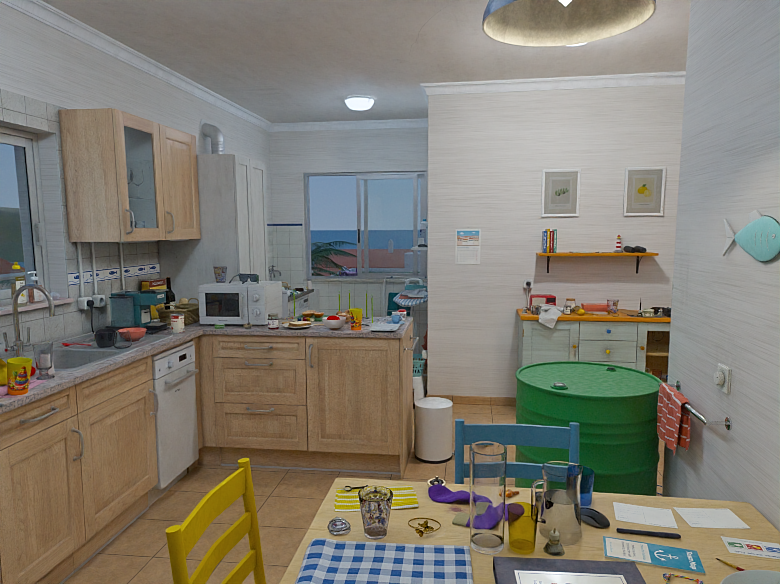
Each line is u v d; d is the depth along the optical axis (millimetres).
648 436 2290
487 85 4694
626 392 2296
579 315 4484
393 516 1584
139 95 4011
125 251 3845
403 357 3512
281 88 4875
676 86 4530
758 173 1655
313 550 1401
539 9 1339
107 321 3664
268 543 2855
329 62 4120
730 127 1837
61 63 3262
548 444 1952
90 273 3497
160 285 4090
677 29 3514
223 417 3680
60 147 3241
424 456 3808
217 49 3822
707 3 2040
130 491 2940
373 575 1309
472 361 5014
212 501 1475
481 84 4690
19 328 2844
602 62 4185
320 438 3615
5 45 2881
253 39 3621
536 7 1335
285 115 6032
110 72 3694
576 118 4658
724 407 1852
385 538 1473
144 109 4071
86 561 2715
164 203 3688
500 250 4866
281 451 3724
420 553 1392
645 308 4762
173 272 4252
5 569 2169
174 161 3809
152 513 3169
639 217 4683
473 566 1351
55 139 3214
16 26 2949
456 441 1968
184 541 1309
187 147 3990
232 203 4126
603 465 2250
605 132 4640
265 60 4068
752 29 1711
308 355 3552
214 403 3680
